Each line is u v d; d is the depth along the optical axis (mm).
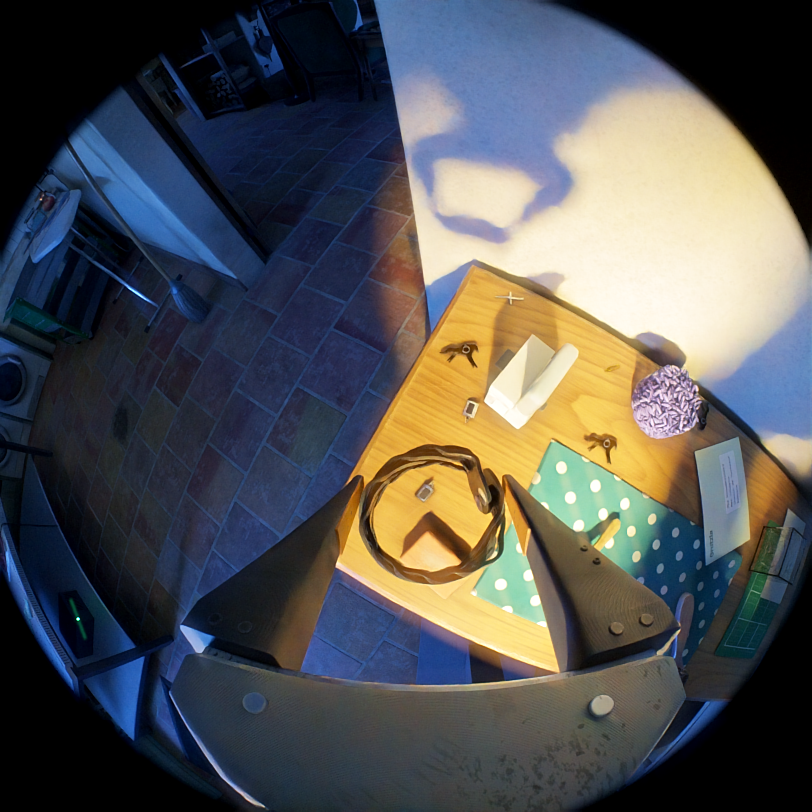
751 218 121
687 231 190
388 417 391
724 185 121
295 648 75
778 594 231
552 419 366
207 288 1430
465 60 154
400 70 186
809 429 202
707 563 281
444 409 384
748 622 240
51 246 566
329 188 1467
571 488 345
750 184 98
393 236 1339
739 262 167
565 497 344
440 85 191
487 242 389
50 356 1620
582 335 381
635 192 196
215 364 1320
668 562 304
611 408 359
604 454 349
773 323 176
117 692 802
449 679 936
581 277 347
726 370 288
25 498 1149
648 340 363
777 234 107
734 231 147
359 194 1427
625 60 86
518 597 327
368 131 1567
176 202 793
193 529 1179
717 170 115
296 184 1517
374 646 1008
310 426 1204
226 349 1328
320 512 137
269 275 1381
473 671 773
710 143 100
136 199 787
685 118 98
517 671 910
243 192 1578
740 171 97
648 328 344
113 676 828
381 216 1374
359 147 1530
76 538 1267
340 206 1423
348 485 165
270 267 1392
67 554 1001
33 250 633
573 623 69
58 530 1039
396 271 1296
